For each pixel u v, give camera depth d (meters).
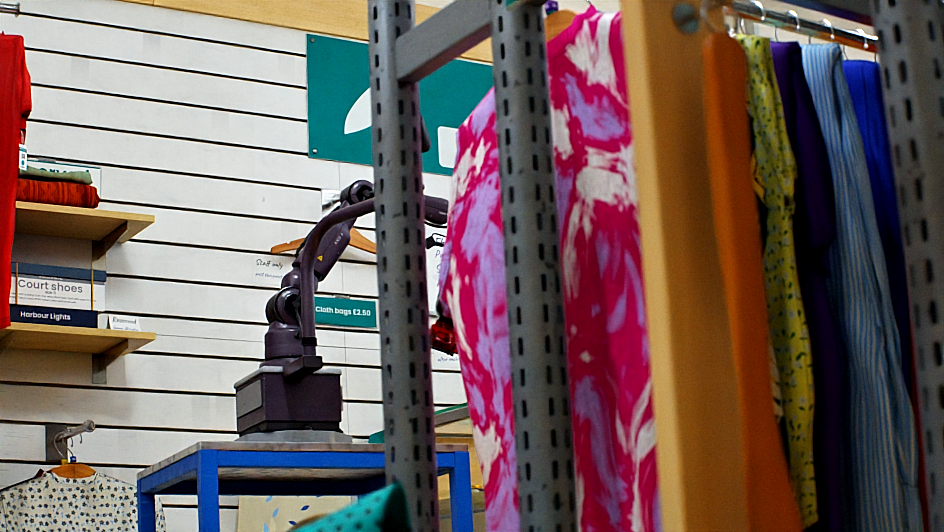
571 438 1.499
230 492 3.377
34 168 3.773
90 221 3.867
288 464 2.916
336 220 3.027
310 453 2.939
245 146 4.376
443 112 4.754
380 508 1.076
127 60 4.216
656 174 1.036
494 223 2.015
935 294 1.080
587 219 1.855
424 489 1.684
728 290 1.005
